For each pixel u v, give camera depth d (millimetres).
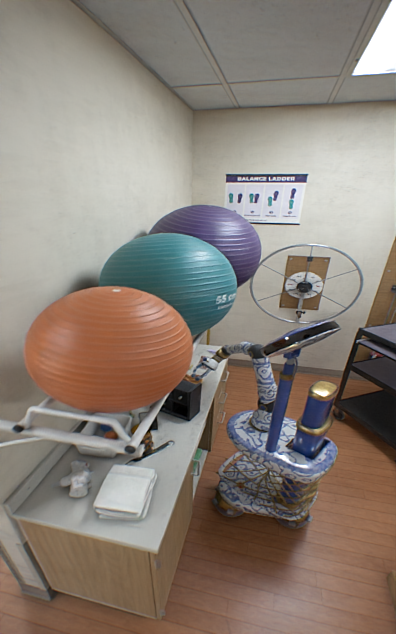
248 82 1841
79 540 1140
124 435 785
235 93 2055
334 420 2745
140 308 815
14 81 905
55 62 1042
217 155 2593
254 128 2441
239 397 3056
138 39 1346
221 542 1773
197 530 1836
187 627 1423
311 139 2397
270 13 1142
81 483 1208
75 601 1513
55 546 1217
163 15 1161
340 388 2633
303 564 1670
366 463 2302
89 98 1238
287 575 1621
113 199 1532
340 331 3139
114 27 1248
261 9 1117
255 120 2414
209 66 1625
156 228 1727
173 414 1659
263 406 1582
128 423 1494
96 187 1379
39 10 945
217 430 2625
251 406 2926
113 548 1110
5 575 1614
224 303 1253
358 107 2241
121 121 1491
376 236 2636
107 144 1408
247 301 3200
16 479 1167
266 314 3225
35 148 1017
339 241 2721
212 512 1941
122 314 782
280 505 1743
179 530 1487
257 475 1931
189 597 1530
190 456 1406
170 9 1122
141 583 1213
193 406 1604
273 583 1587
